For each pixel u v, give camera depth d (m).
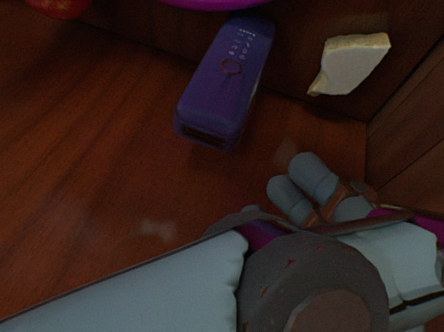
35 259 0.217
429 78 0.269
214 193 0.275
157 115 0.313
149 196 0.261
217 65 0.238
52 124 0.283
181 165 0.285
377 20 0.271
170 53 0.372
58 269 0.217
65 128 0.283
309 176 0.120
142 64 0.351
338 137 0.345
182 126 0.221
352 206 0.103
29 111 0.286
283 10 0.289
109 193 0.256
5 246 0.218
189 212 0.260
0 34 0.335
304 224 0.132
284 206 0.138
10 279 0.208
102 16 0.355
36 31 0.349
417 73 0.294
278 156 0.313
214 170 0.289
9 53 0.322
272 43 0.282
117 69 0.339
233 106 0.219
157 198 0.261
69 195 0.248
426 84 0.271
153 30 0.349
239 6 0.255
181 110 0.211
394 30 0.274
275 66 0.340
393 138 0.294
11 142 0.265
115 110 0.306
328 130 0.349
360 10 0.269
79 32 0.362
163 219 0.252
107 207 0.249
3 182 0.244
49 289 0.209
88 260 0.224
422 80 0.281
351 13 0.273
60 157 0.266
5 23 0.347
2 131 0.269
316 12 0.281
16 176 0.249
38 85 0.306
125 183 0.264
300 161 0.124
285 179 0.142
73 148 0.273
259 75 0.251
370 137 0.349
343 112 0.362
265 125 0.334
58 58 0.332
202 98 0.216
